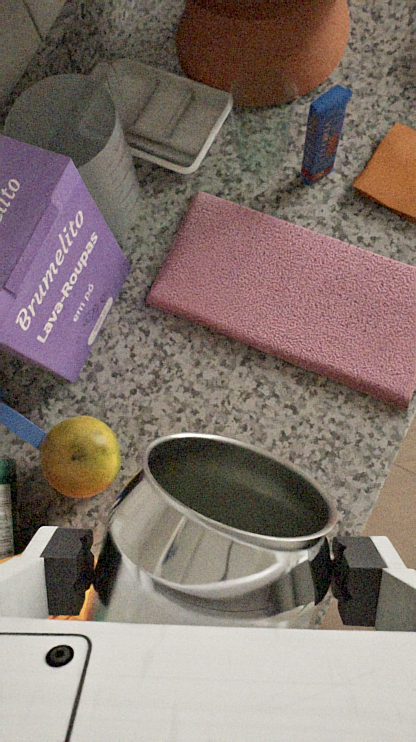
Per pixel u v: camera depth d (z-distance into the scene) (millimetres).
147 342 525
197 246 530
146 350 523
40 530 132
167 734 66
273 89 552
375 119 550
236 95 562
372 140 545
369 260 508
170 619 109
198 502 172
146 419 506
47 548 124
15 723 67
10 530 454
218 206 540
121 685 73
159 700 71
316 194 539
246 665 77
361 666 77
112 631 85
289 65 535
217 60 544
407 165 519
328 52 548
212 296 515
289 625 112
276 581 109
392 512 1277
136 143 564
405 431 474
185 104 574
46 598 123
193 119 575
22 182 361
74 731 66
